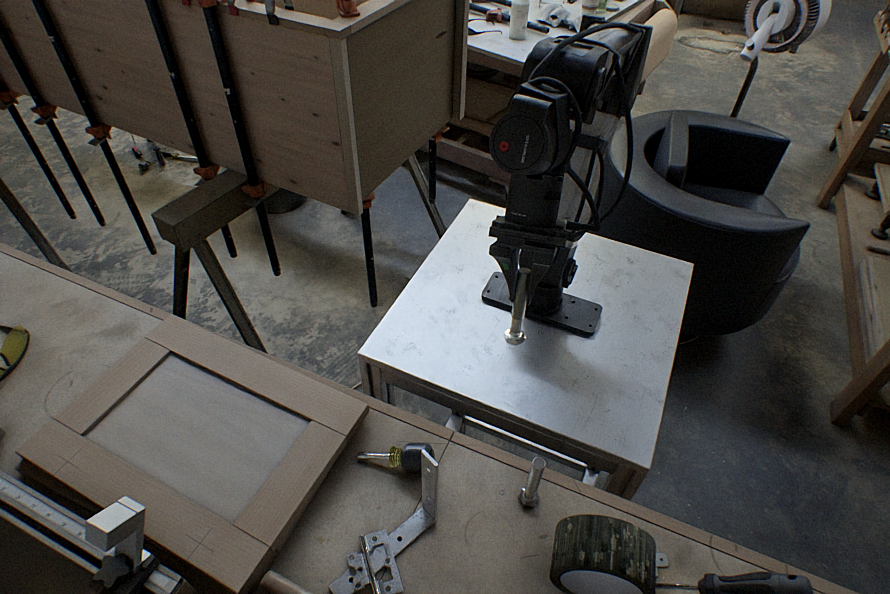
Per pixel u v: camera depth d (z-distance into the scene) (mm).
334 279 2281
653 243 1663
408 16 1365
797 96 3532
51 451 725
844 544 1547
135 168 2841
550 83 509
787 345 2062
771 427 1813
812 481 1680
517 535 695
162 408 782
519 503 725
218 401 792
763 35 2115
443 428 803
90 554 611
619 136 1835
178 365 836
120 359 834
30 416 805
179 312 1892
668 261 1035
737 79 3697
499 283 973
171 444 743
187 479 708
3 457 758
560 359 869
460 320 924
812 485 1671
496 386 832
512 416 799
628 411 803
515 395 821
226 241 1783
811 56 3994
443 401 858
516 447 1754
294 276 2290
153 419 769
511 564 670
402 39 1378
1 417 803
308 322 2113
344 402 787
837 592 651
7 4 1605
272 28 1184
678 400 1884
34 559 665
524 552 680
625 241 1748
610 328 916
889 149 2693
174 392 802
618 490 817
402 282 2274
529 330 911
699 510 1613
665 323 925
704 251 1584
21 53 1736
